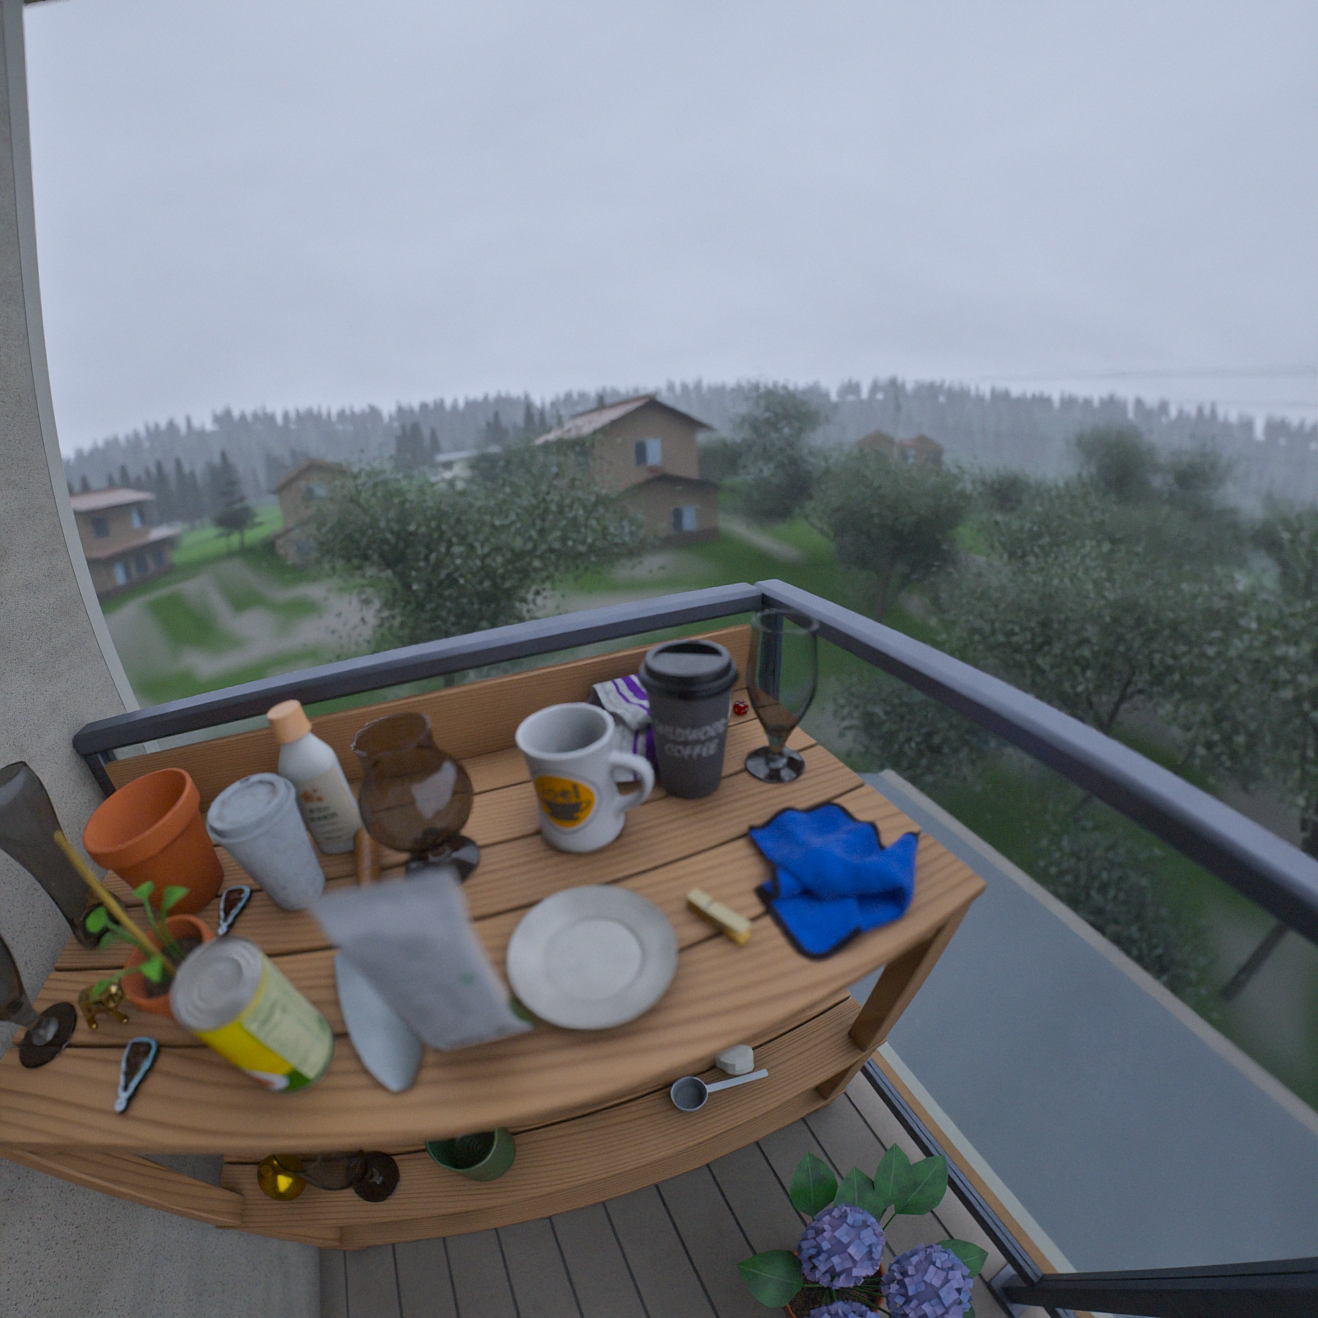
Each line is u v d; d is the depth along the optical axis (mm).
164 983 206
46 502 348
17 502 294
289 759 383
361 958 183
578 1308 330
